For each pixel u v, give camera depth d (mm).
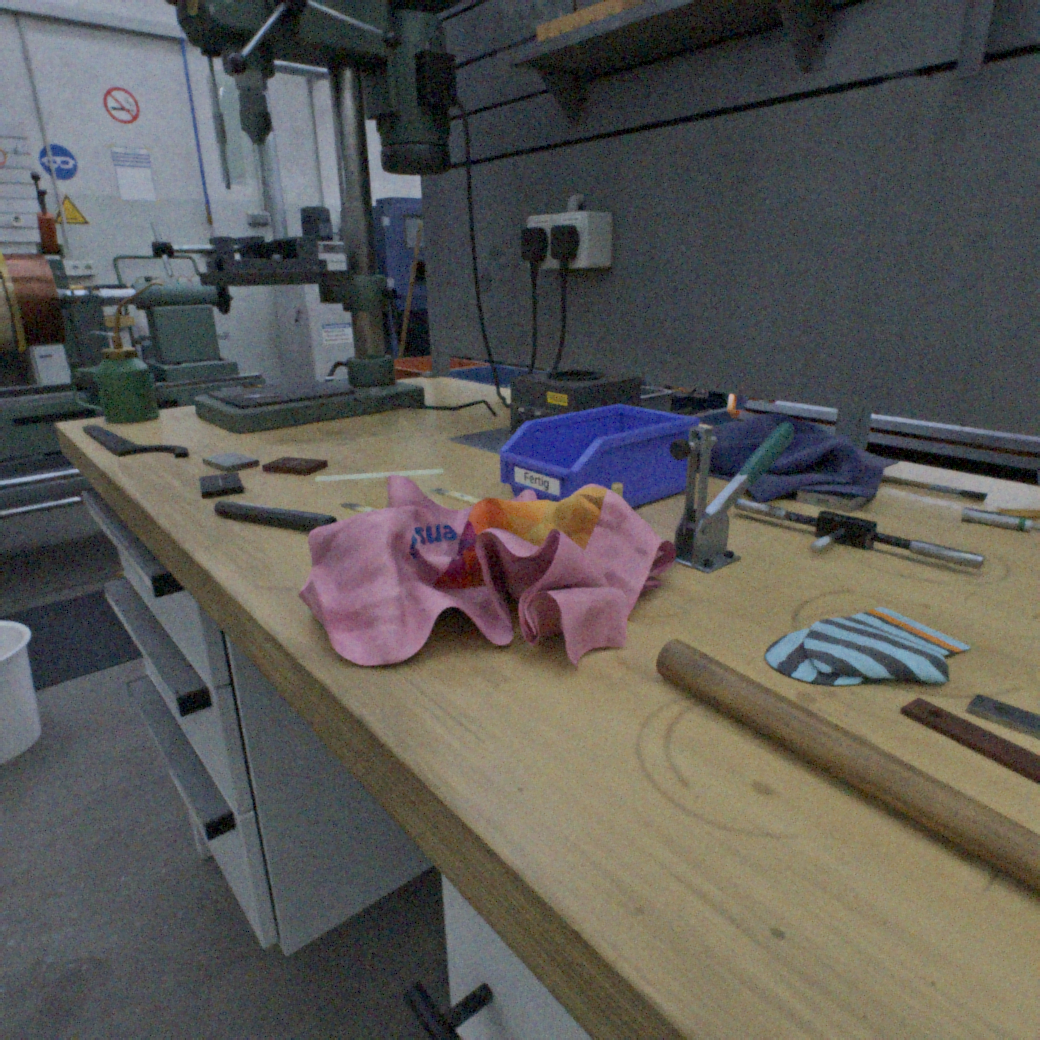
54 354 3636
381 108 1083
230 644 779
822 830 282
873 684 379
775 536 586
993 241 678
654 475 664
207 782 925
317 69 4491
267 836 874
